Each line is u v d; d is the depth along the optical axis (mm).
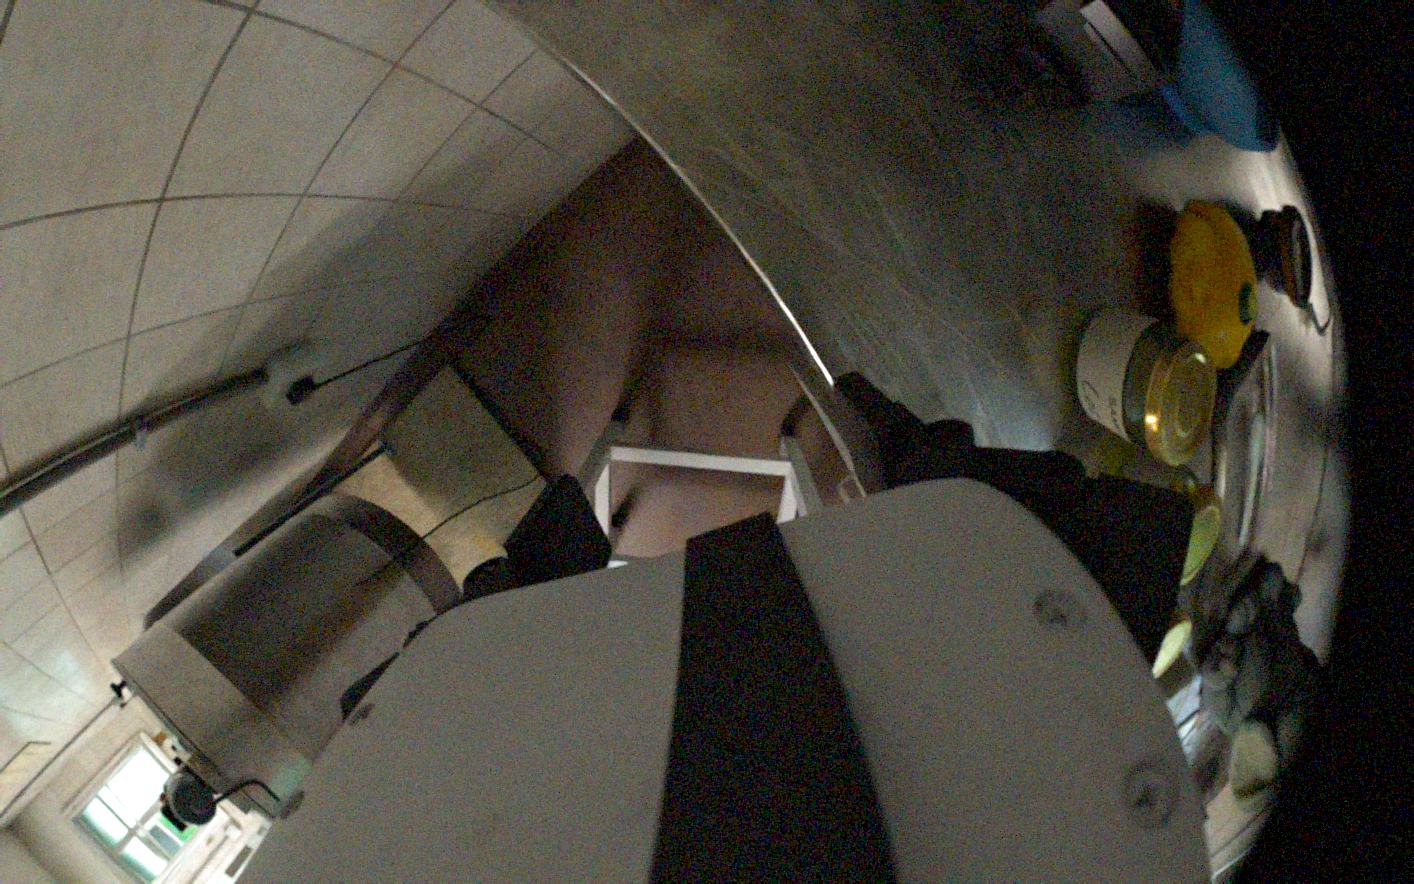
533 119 487
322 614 704
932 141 106
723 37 117
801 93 118
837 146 123
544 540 112
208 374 452
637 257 959
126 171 161
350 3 177
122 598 698
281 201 320
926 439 65
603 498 1005
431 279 776
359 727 52
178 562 893
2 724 358
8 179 83
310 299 516
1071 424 121
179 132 174
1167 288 63
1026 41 54
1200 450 74
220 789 401
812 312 154
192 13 106
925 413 151
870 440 79
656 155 159
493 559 109
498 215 720
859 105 112
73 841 906
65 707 723
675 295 969
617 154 787
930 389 147
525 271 1052
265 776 472
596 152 722
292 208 341
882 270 137
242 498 970
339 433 1242
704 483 1134
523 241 936
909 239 128
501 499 1312
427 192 496
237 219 294
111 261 206
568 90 463
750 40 114
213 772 409
